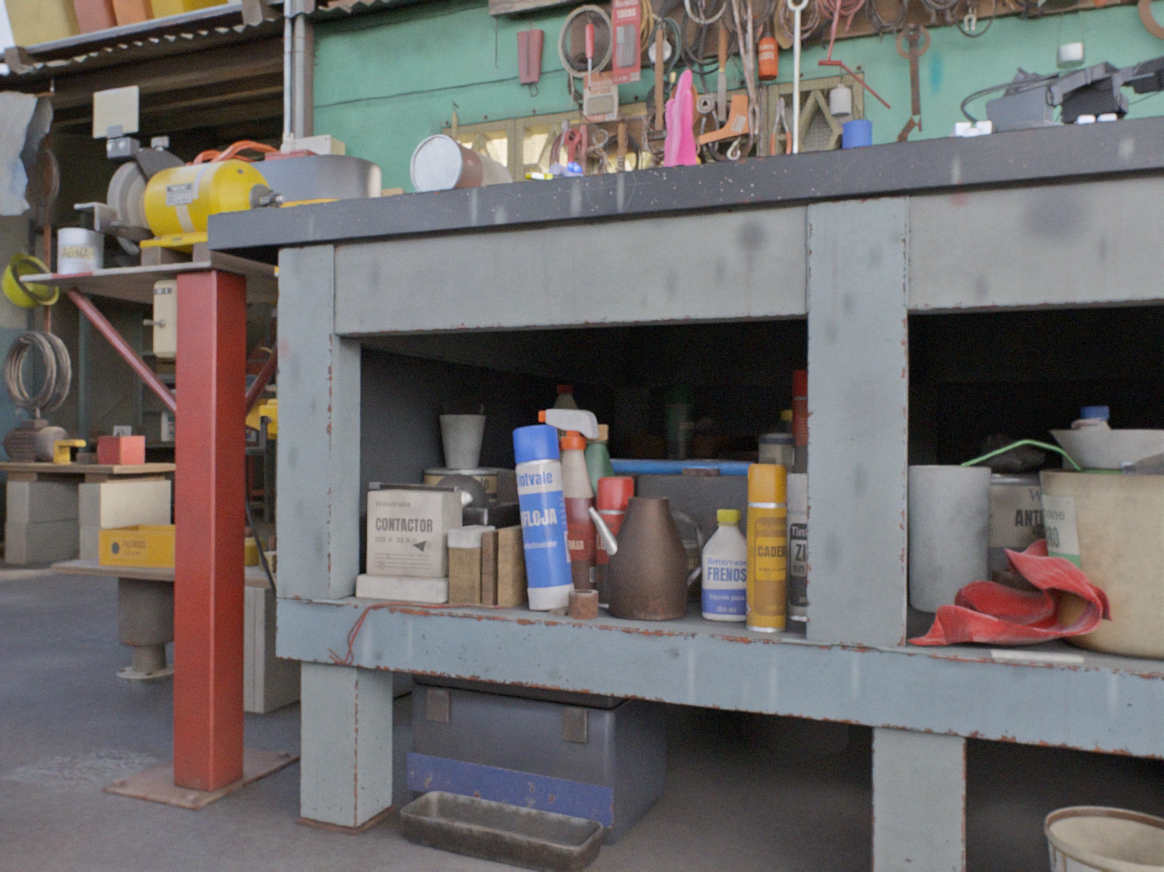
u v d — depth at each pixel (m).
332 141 3.202
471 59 3.210
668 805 1.563
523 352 2.185
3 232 5.203
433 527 1.462
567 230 1.299
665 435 1.944
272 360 1.770
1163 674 1.032
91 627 2.972
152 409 6.001
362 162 2.784
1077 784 1.670
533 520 1.377
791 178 1.166
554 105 3.096
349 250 1.432
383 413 1.733
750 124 2.669
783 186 1.170
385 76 3.338
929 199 1.125
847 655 1.155
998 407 2.539
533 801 1.448
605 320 1.278
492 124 3.186
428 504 1.464
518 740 1.462
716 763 1.766
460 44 3.226
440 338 1.839
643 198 1.237
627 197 1.245
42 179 5.421
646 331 2.866
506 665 1.327
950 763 1.126
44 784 1.637
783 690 1.184
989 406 2.547
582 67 2.973
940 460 2.592
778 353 2.718
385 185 3.337
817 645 1.169
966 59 2.632
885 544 1.137
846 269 1.155
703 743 1.881
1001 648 1.152
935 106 2.661
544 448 1.383
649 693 1.249
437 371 1.909
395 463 1.770
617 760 1.411
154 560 2.240
